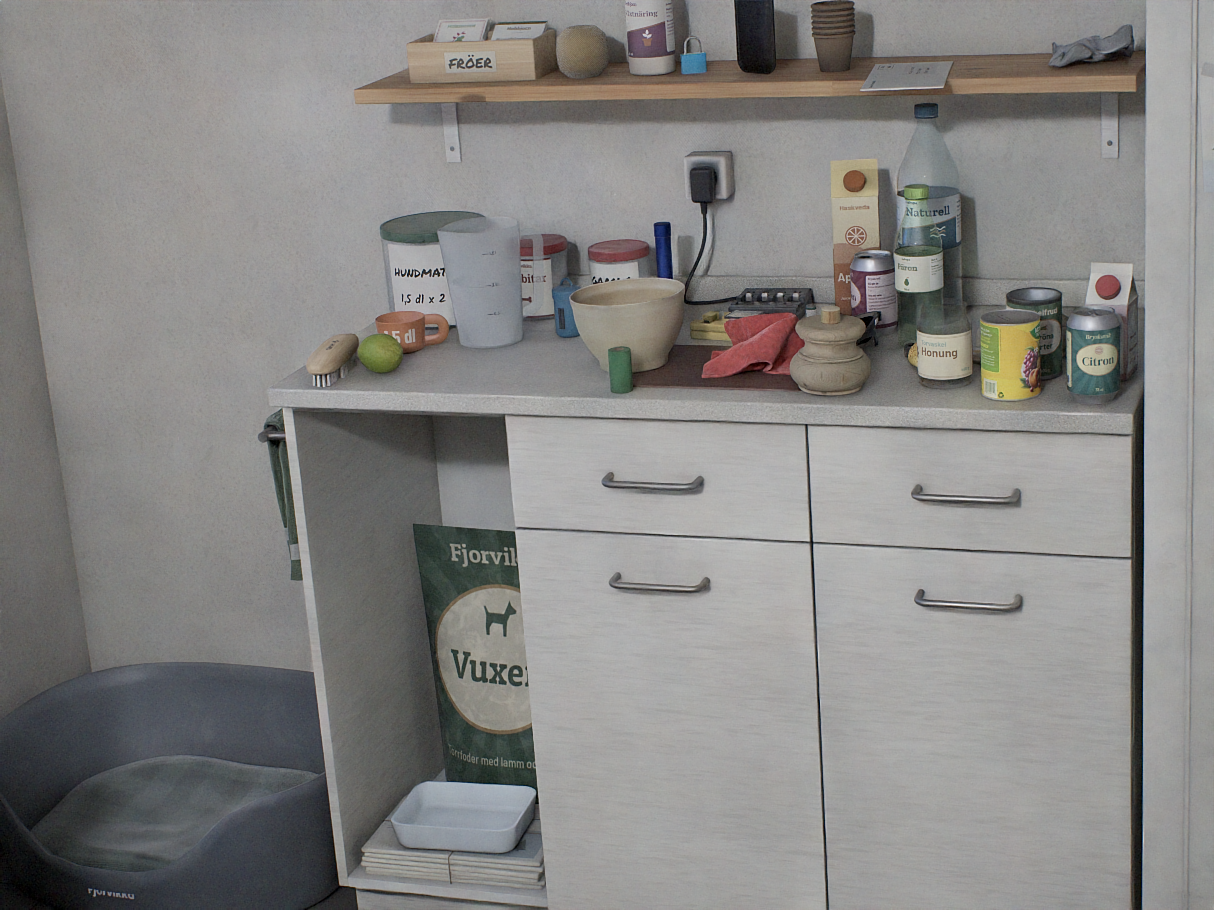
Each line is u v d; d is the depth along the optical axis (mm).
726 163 3397
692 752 3188
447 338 3399
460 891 3417
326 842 3585
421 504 3691
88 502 4016
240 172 3710
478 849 3416
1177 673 2835
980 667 3006
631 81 3247
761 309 3336
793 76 3186
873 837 3138
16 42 3767
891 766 3095
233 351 3822
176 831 3757
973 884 3111
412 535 3661
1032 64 3140
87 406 3952
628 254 3400
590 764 3248
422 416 3681
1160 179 2649
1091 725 2981
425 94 3326
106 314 3880
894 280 3220
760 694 3124
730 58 3384
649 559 3113
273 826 3500
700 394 3025
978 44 3259
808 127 3379
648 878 3278
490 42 3320
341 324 3739
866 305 3220
